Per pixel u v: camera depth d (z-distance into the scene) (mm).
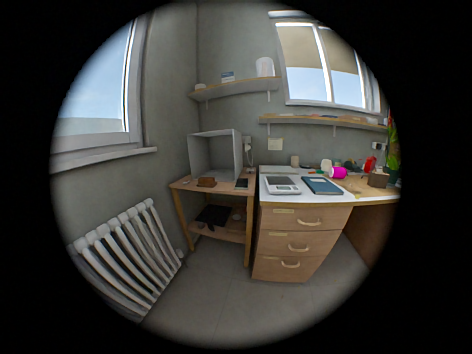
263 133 879
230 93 823
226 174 778
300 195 370
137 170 457
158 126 566
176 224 732
